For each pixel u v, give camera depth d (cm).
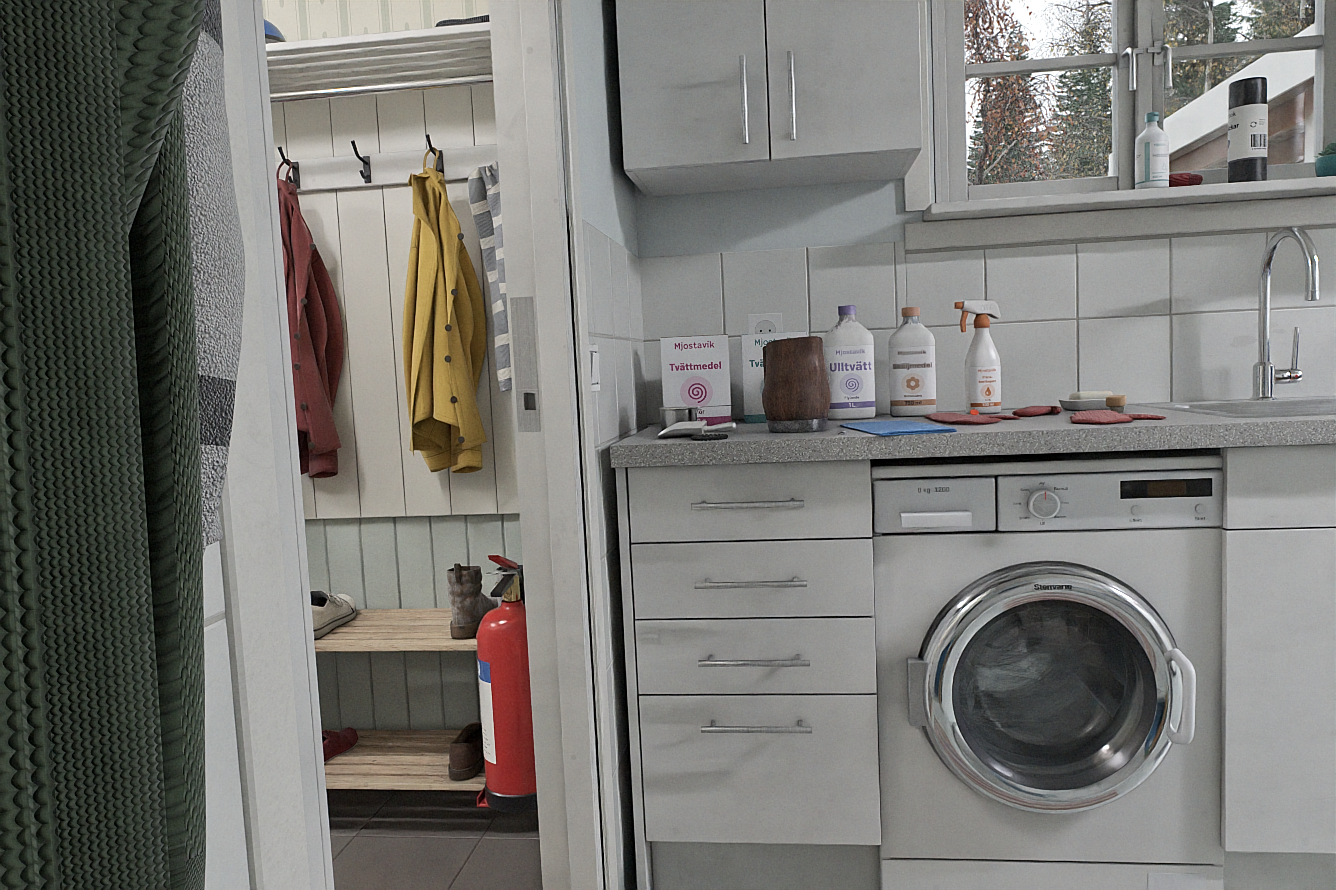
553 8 151.9
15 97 25.8
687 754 177.9
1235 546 162.1
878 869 182.0
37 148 26.0
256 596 60.3
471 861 205.9
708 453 168.1
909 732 174.0
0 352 25.6
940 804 174.5
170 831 34.8
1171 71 217.4
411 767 222.7
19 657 25.8
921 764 174.3
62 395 26.4
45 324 26.1
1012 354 220.2
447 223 222.7
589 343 167.6
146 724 27.5
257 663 60.2
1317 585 161.1
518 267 154.4
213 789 56.3
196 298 43.8
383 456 239.7
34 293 26.0
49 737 26.2
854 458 164.9
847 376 208.6
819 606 172.1
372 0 231.8
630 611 176.7
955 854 175.0
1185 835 169.4
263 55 65.7
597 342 174.6
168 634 34.7
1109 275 215.9
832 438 165.1
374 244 234.9
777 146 190.4
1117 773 165.8
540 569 158.7
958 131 230.8
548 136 150.6
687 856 186.6
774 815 176.8
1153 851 170.4
